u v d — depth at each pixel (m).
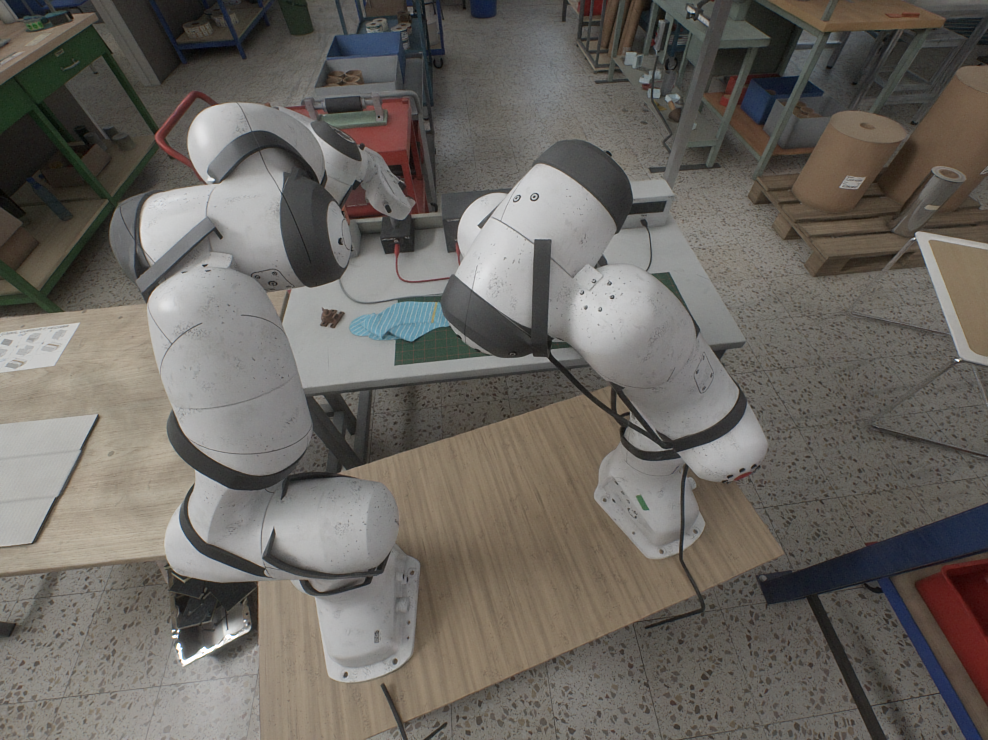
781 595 1.330
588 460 0.883
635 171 2.976
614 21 4.142
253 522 0.437
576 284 0.373
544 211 0.353
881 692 1.231
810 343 2.026
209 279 0.348
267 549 0.424
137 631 1.358
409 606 0.720
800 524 1.526
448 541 0.791
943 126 2.163
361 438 1.544
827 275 2.303
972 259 1.637
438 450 0.902
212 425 0.364
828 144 2.243
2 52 2.131
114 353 1.057
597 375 1.935
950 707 1.100
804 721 1.197
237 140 0.405
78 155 2.639
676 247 1.265
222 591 1.309
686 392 0.446
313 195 0.401
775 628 1.336
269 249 0.389
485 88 3.880
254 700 1.248
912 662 1.272
